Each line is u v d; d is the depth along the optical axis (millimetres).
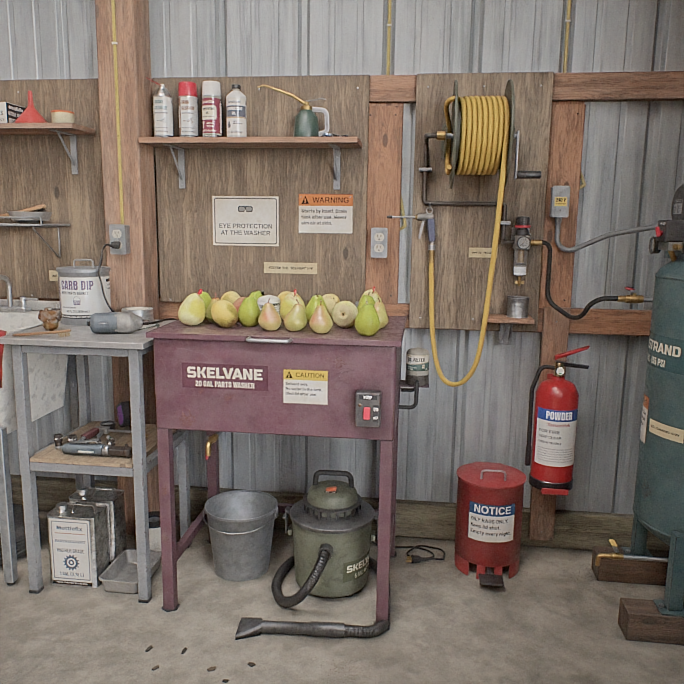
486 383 2523
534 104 2277
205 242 2512
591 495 2545
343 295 2479
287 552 2502
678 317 1924
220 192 2472
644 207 2360
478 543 2312
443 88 2306
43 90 2491
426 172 2336
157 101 2346
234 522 2232
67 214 2562
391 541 2471
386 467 1946
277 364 1931
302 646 1949
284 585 2275
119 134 2350
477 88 2292
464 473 2359
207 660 1882
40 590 2214
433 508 2591
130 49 2300
